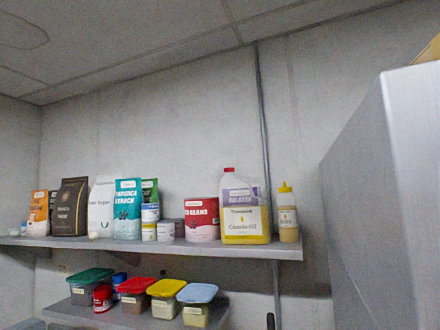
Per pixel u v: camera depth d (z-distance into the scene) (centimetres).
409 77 18.1
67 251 145.9
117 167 136.6
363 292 33.5
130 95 138.3
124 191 106.7
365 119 24.2
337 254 59.8
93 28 95.3
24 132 157.8
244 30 101.9
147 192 115.0
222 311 98.6
